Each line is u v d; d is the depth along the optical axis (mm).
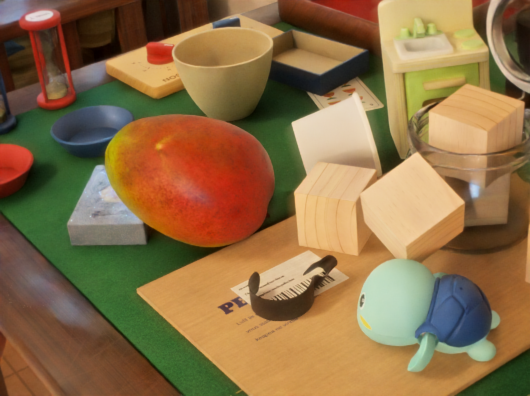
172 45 1095
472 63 855
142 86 1065
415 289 649
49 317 747
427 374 652
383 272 660
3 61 1715
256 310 717
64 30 1760
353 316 710
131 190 754
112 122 996
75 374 689
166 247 814
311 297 719
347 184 768
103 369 691
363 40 1103
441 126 731
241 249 794
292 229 812
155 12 2176
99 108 1000
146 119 763
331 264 746
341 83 1044
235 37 1025
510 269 742
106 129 995
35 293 774
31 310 756
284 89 1050
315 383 654
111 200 844
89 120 999
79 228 818
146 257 804
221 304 735
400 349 675
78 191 904
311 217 771
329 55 1102
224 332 707
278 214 843
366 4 1217
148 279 778
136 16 1835
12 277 796
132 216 820
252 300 717
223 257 787
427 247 686
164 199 746
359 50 1066
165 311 733
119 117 992
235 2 1882
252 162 756
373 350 677
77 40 1783
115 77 1108
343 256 774
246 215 758
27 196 904
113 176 759
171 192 741
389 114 933
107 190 859
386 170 890
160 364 691
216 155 745
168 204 747
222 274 767
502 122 716
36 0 1724
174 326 723
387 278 655
